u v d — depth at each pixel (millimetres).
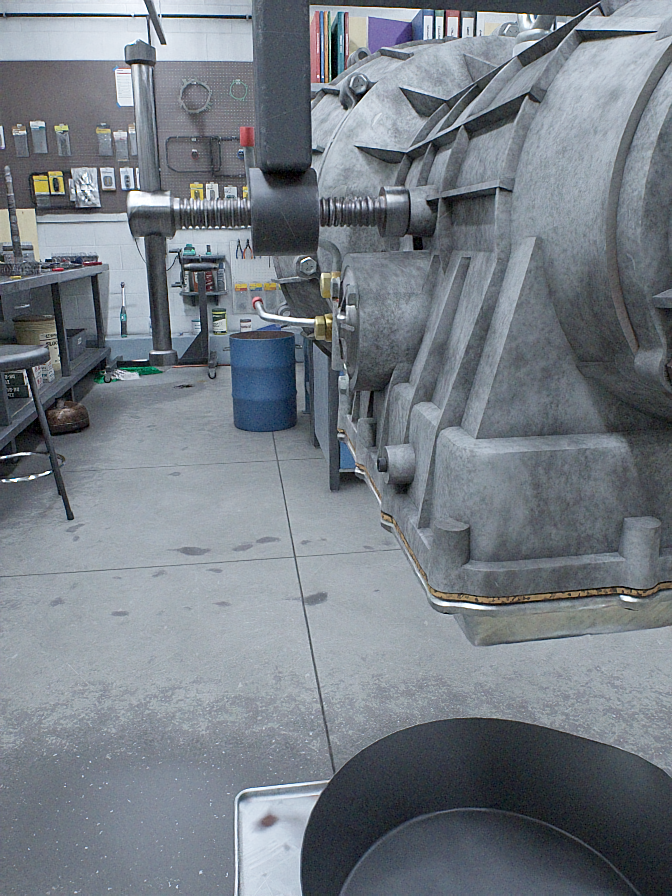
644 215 230
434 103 507
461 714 1504
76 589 2068
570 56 281
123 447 3499
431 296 409
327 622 1879
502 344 295
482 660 1698
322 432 3058
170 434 3724
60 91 5169
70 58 5128
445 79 544
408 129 544
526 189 286
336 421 2751
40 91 5149
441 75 546
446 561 300
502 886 728
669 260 235
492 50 551
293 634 1823
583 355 295
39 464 3245
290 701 1556
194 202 399
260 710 1526
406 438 380
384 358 416
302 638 1804
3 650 1755
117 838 1191
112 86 5210
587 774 781
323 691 1590
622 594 309
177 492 2864
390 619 1890
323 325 568
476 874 744
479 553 303
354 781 760
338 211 407
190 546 2356
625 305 253
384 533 2443
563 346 297
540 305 290
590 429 311
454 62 547
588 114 257
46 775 1336
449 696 1565
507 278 303
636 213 231
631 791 749
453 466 304
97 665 1693
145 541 2399
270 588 2067
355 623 1872
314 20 2752
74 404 3876
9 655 1734
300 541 2387
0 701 1556
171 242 5639
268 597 2014
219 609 1951
